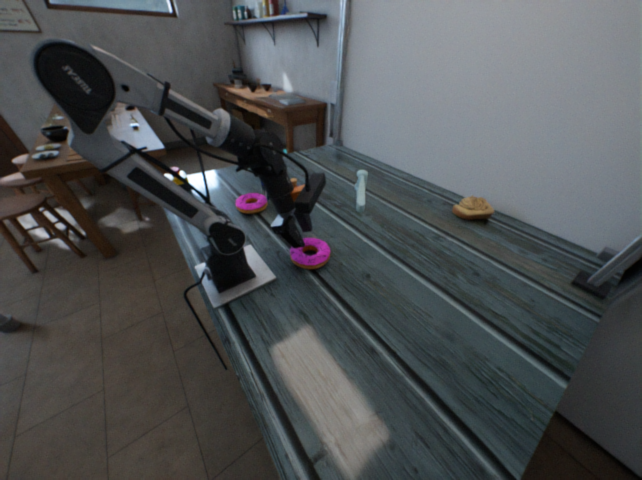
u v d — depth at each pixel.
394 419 0.356
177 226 0.717
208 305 0.504
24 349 1.225
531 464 0.923
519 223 0.765
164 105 0.304
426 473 0.312
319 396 0.378
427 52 0.813
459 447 0.333
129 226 2.049
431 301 0.523
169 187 0.356
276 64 2.765
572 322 0.490
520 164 0.723
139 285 1.558
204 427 0.991
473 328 0.475
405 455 0.325
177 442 0.953
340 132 1.299
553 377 0.407
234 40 3.254
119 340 1.271
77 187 2.567
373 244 0.670
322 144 2.604
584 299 0.536
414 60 0.856
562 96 0.604
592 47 0.540
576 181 0.640
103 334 1.295
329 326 0.472
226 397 1.077
